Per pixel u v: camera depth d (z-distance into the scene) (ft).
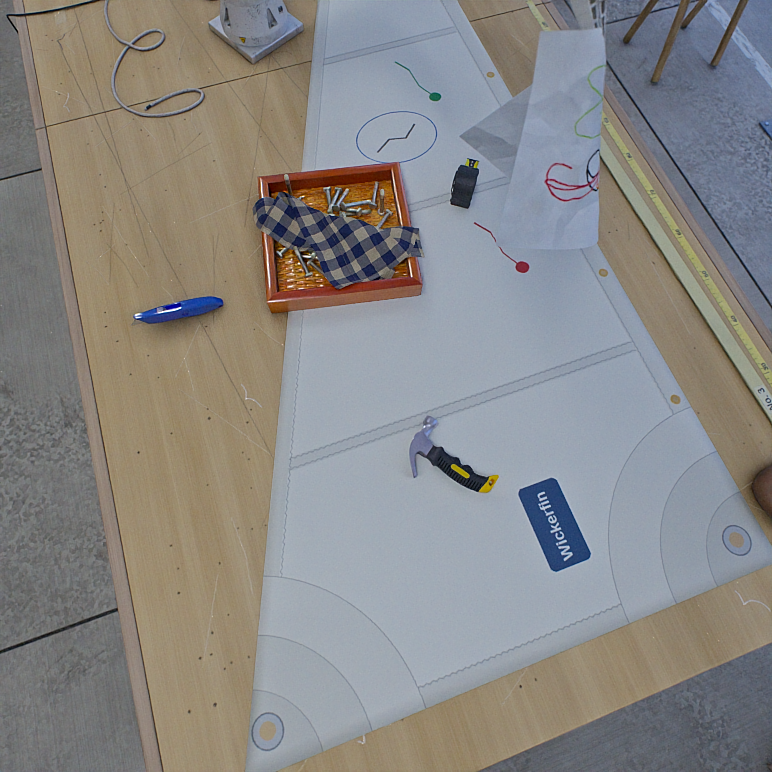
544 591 2.460
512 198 1.796
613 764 4.452
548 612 2.430
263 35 3.494
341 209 3.070
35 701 4.563
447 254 3.076
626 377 2.827
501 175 3.275
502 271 3.041
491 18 3.745
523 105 1.882
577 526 2.562
